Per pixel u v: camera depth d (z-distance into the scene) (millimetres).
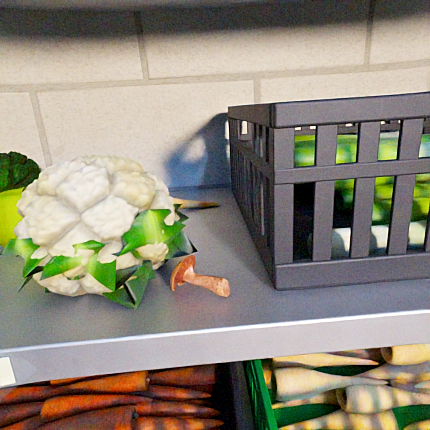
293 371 537
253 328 272
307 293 311
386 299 295
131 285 314
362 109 264
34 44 638
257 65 674
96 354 269
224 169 737
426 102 266
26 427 540
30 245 303
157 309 301
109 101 677
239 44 660
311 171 279
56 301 325
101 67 657
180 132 705
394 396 558
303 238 419
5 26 629
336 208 527
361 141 275
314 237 300
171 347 272
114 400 541
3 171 518
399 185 289
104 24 635
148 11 632
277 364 576
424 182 529
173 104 687
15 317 304
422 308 280
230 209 581
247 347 277
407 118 269
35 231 290
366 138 275
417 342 287
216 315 287
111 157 334
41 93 664
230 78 680
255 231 402
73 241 283
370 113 265
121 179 310
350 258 309
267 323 273
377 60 686
